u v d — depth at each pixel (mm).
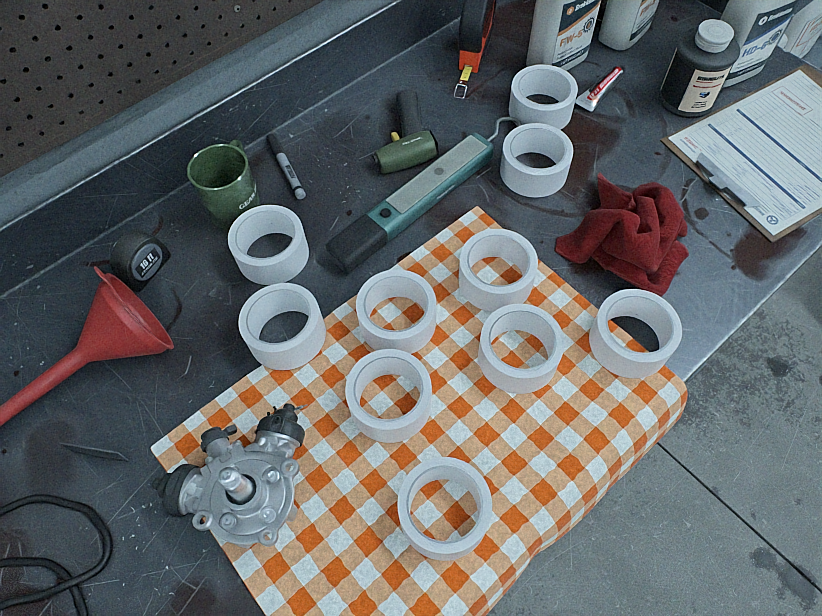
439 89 1056
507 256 878
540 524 712
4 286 870
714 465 1621
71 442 774
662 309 786
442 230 916
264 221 894
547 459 743
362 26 998
